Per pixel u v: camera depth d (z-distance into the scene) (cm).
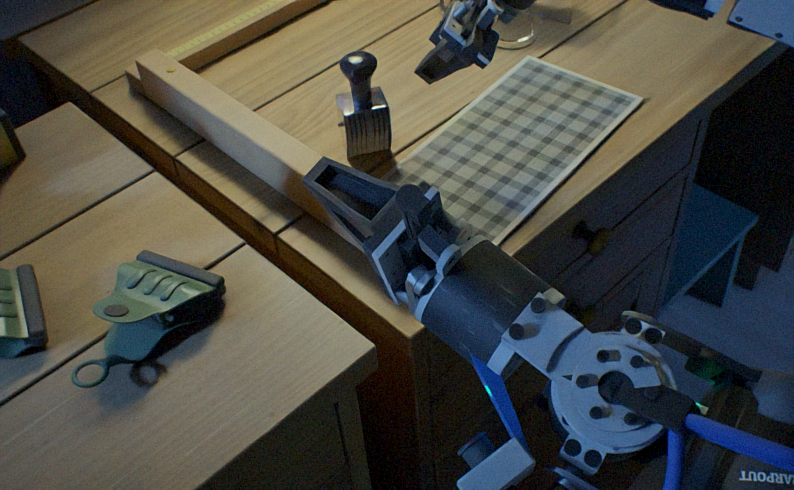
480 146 84.5
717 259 151.3
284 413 60.0
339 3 106.3
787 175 153.2
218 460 57.7
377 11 104.4
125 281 65.9
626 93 89.0
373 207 44.6
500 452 39.6
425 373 78.7
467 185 80.6
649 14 99.9
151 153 91.3
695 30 97.0
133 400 61.6
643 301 114.5
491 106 88.9
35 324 64.5
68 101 111.1
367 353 63.4
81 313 67.7
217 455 58.0
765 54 94.0
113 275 70.4
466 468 98.8
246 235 89.5
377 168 84.1
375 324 72.4
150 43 102.7
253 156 81.9
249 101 93.0
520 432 40.3
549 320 39.7
